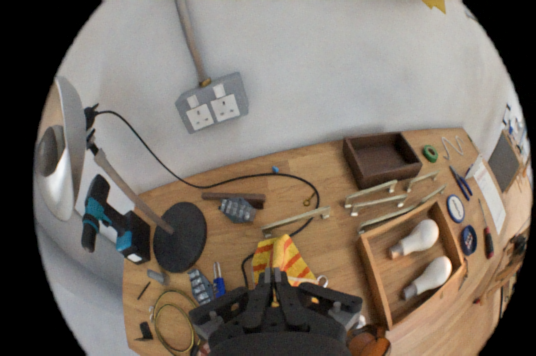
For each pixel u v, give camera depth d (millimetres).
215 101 310
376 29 239
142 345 199
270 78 336
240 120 406
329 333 73
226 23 219
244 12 208
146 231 388
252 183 451
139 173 447
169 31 188
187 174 503
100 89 187
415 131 485
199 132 404
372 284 255
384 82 355
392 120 458
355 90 377
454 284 198
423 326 179
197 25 203
